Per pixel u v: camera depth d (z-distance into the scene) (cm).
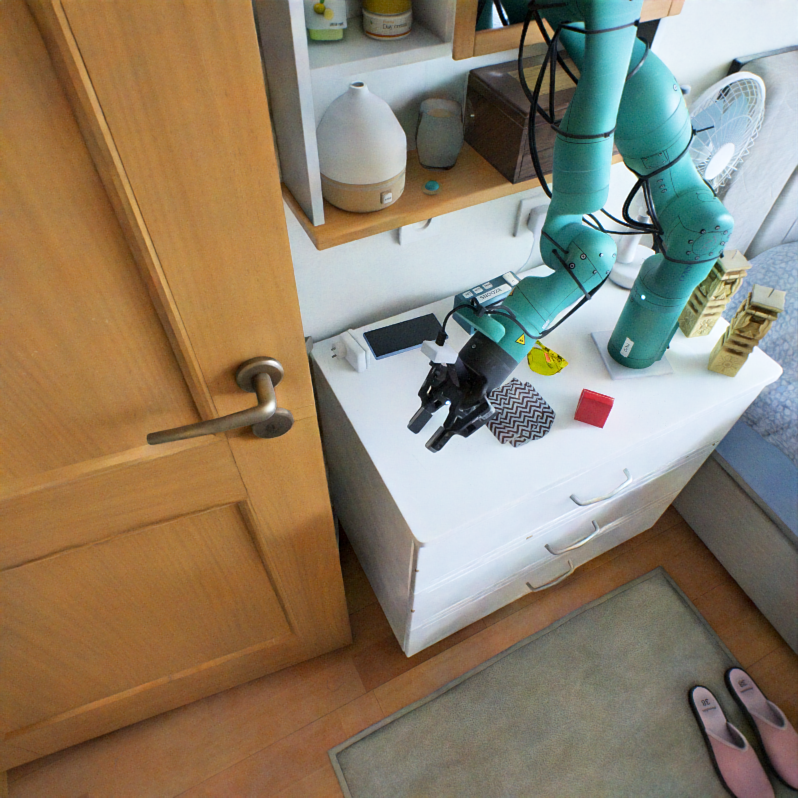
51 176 42.5
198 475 74.3
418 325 115.6
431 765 135.4
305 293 105.9
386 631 154.2
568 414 103.9
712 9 102.0
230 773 134.2
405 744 137.9
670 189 87.5
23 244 45.5
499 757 136.6
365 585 161.7
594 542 145.6
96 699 121.6
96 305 51.7
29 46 36.4
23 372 54.4
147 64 38.6
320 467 82.7
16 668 98.7
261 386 61.8
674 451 119.6
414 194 85.6
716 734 138.4
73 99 38.9
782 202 137.5
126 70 38.4
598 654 151.0
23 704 110.8
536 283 78.1
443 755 136.6
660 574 164.5
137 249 48.3
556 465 97.3
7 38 35.7
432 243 111.5
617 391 107.4
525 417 102.3
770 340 127.8
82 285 49.8
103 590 89.2
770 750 135.1
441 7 68.4
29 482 65.0
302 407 71.2
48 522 71.1
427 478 95.4
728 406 114.2
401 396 105.8
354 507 133.2
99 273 49.5
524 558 125.8
